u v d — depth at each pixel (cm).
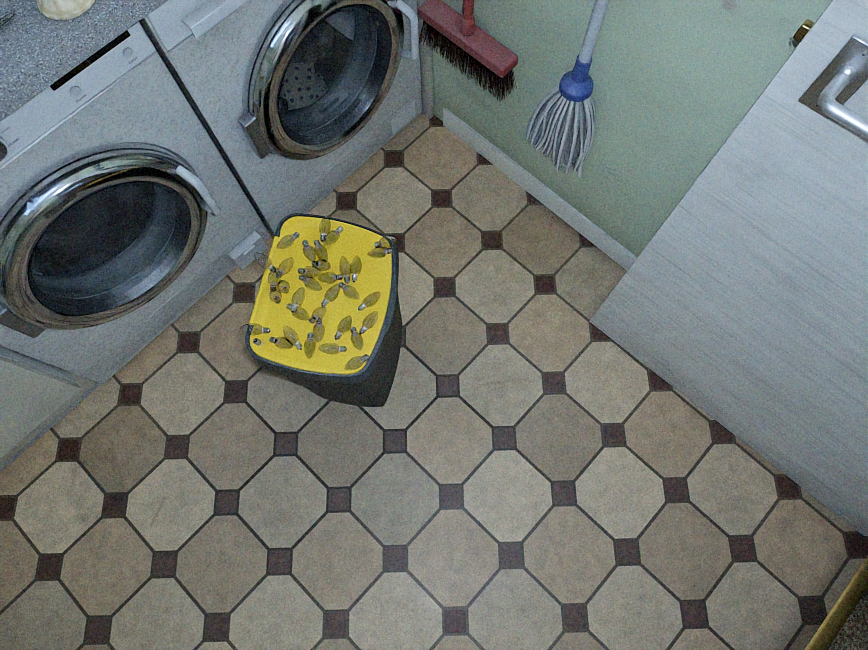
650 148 123.7
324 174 162.3
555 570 140.2
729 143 81.7
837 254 83.0
